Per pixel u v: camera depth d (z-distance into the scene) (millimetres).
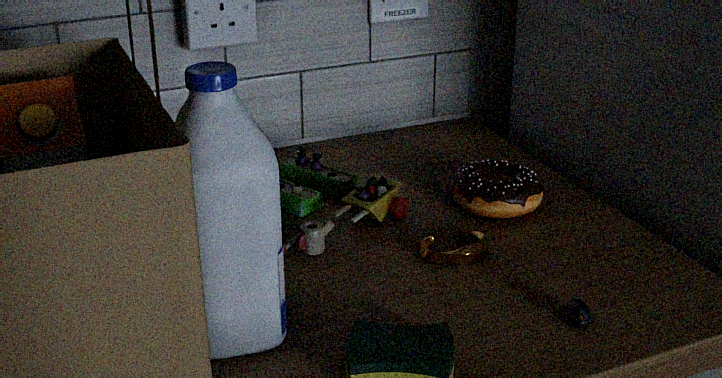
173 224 558
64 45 757
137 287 567
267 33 1127
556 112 1166
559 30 1126
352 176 1059
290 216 1006
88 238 540
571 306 798
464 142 1204
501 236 958
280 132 1191
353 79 1202
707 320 804
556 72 1149
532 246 937
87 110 787
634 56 1002
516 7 1270
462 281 874
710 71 897
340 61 1184
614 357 755
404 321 810
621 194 1070
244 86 1144
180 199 553
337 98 1204
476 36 1263
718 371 838
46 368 564
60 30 1024
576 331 792
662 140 984
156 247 561
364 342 734
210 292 722
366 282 873
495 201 973
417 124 1267
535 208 997
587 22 1070
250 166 690
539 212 1010
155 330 585
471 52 1270
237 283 725
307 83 1178
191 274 577
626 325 800
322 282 874
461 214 1007
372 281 875
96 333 568
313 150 1182
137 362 589
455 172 1114
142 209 547
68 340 562
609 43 1039
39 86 709
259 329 751
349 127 1230
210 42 1065
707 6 883
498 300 841
